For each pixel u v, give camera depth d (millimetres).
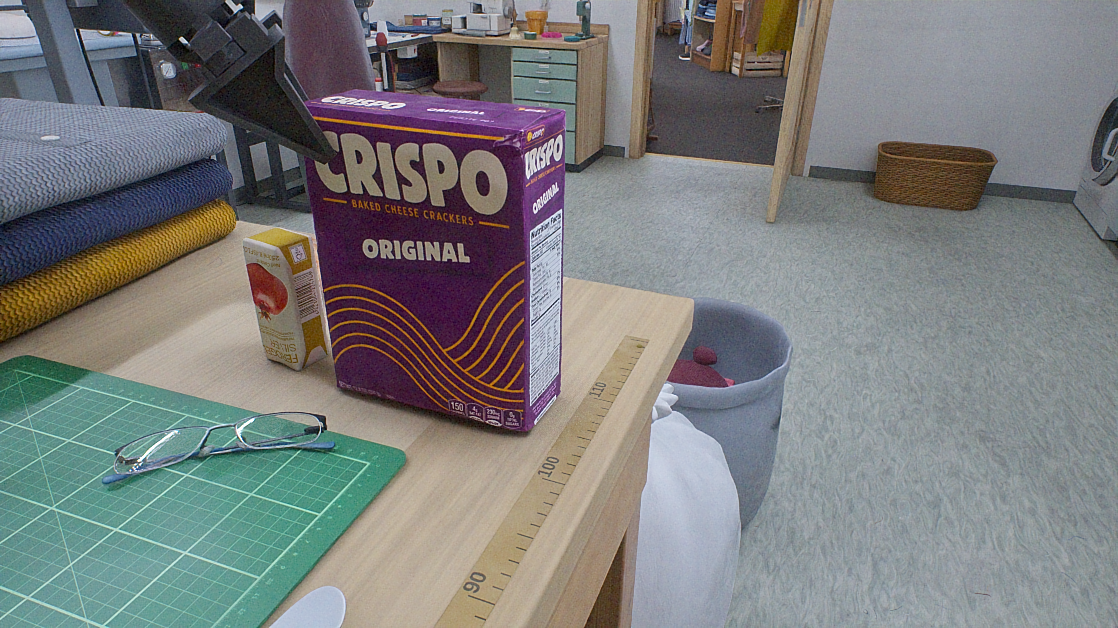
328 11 2747
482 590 372
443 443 483
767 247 3257
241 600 362
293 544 396
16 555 389
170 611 356
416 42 4039
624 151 4659
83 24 919
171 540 399
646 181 4189
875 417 2066
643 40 4315
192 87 2739
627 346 604
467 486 445
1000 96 3773
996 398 2161
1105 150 3259
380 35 2786
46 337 611
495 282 444
